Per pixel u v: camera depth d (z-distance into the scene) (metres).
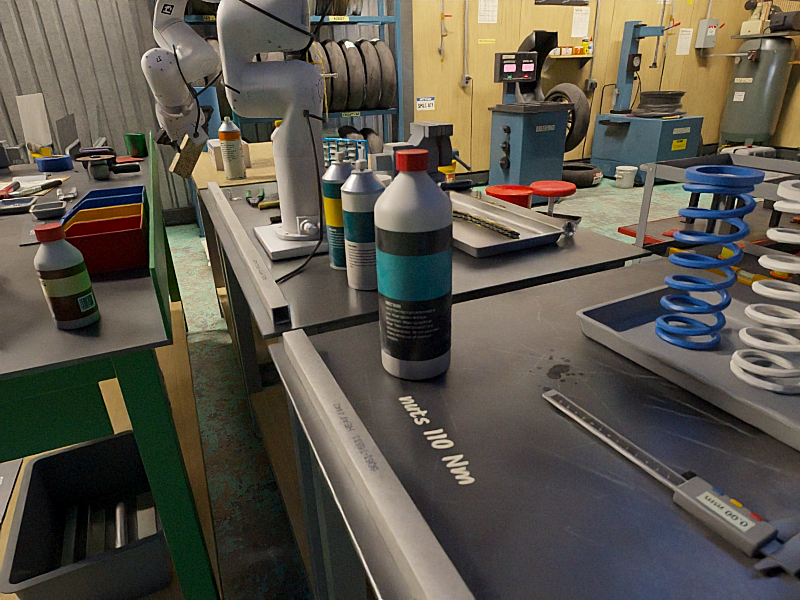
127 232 0.904
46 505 1.246
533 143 4.600
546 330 0.663
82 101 4.044
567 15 5.380
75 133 3.896
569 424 0.489
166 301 0.726
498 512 0.395
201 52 1.070
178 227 4.559
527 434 0.477
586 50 5.475
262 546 1.448
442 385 0.556
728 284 0.565
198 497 1.357
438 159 1.566
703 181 0.532
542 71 5.504
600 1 5.448
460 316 0.709
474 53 5.118
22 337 0.691
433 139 1.518
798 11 5.688
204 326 2.736
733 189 0.520
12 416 0.709
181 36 1.067
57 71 3.895
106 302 0.791
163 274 0.798
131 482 1.382
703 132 6.821
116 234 0.898
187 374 1.920
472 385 0.554
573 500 0.403
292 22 0.856
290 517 1.286
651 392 0.532
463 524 0.385
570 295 0.762
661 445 0.458
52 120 3.993
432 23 4.840
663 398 0.522
